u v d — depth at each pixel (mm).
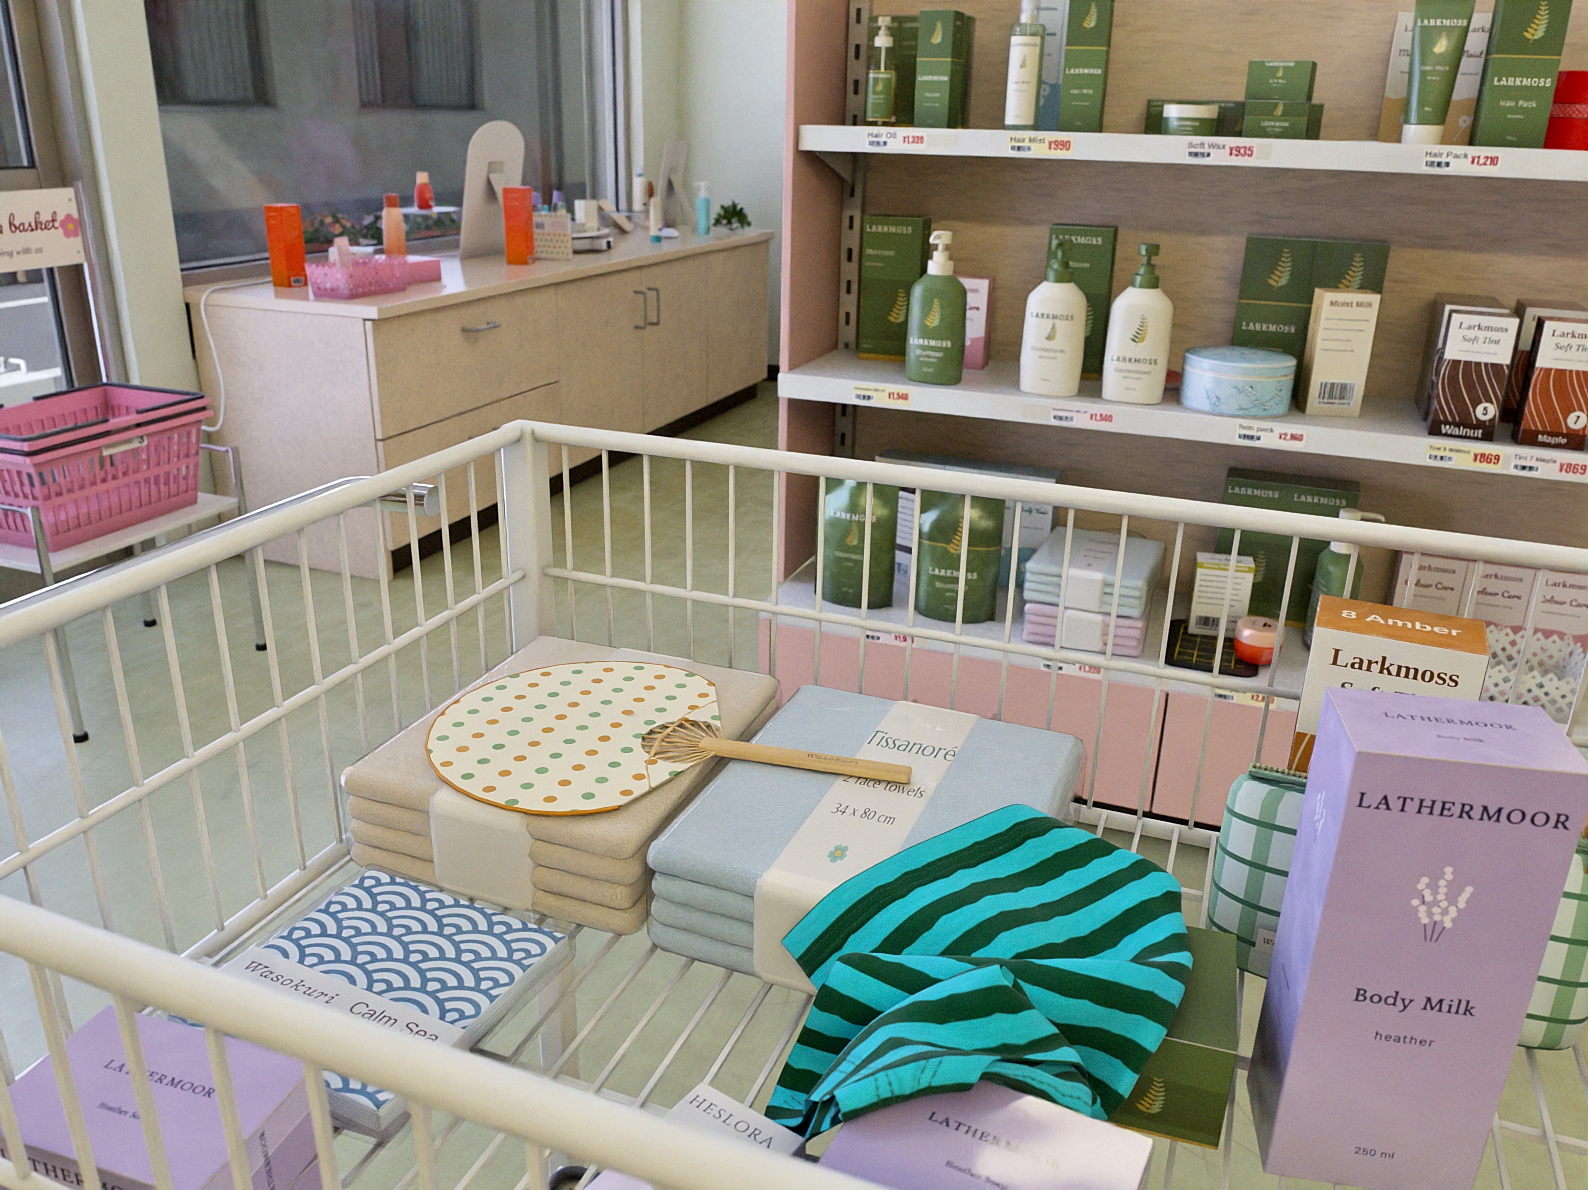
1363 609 587
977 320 1838
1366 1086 435
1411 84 1478
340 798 1853
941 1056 395
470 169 3200
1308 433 1550
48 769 1911
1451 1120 434
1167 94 1736
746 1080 1327
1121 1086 448
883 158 1911
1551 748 396
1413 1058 428
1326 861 415
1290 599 1816
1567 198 1600
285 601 2590
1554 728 410
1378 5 1608
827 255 1919
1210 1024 465
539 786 593
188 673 2250
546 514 781
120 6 2403
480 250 3359
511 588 792
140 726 2052
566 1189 775
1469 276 1672
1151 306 1611
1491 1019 417
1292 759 591
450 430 2806
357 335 2525
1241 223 1756
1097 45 1584
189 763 546
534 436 754
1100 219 1824
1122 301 1627
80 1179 369
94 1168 315
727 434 4035
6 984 1437
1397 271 1702
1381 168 1477
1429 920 408
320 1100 266
